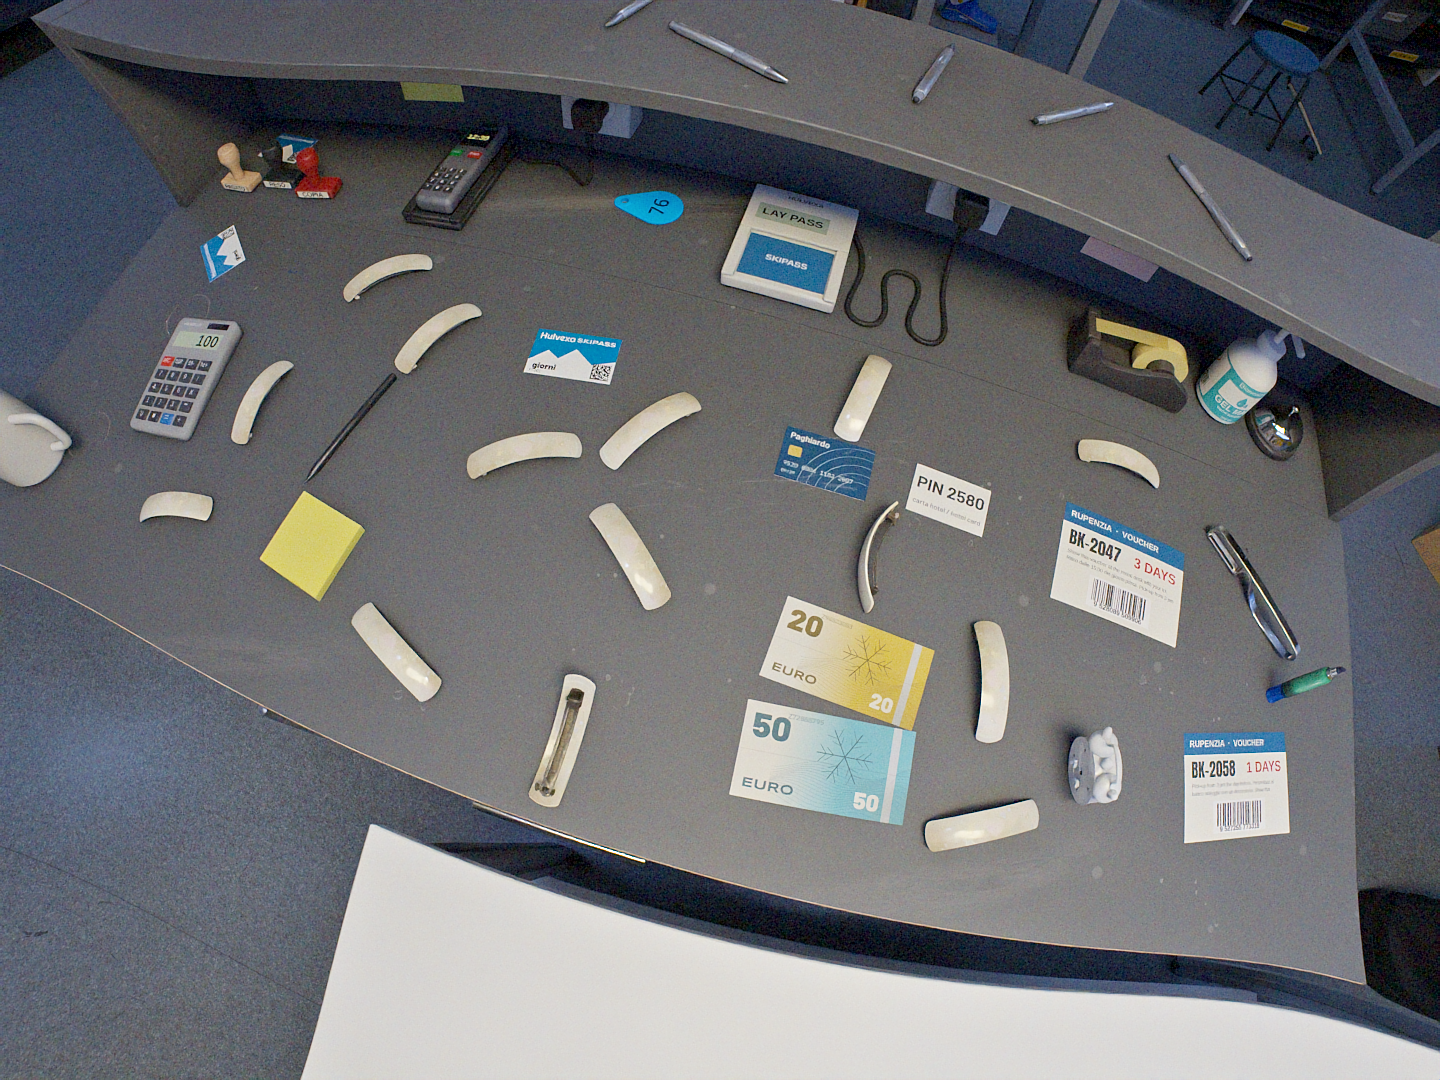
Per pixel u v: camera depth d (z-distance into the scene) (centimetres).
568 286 73.1
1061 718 59.2
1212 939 51.2
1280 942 51.1
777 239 75.3
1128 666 61.5
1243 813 56.1
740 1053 43.9
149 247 73.2
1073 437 71.0
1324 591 66.8
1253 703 60.8
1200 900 52.8
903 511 65.8
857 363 72.0
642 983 45.6
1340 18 318.8
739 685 58.4
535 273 73.6
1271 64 230.8
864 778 56.0
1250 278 51.0
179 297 70.0
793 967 46.9
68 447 58.7
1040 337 76.0
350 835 125.9
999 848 54.4
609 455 64.7
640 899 127.5
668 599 60.0
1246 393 68.2
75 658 130.8
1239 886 53.3
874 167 75.2
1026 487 68.0
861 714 58.2
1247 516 69.5
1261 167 59.7
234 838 121.5
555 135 81.6
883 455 68.0
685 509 64.1
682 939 47.2
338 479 62.5
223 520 59.7
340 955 43.6
